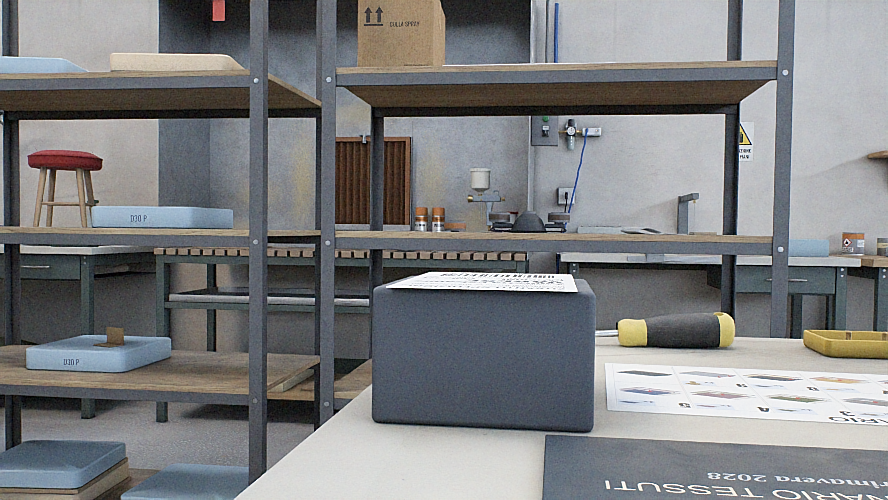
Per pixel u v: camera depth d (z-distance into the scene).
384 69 1.911
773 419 0.448
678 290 4.308
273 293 4.309
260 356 1.974
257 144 1.957
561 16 4.347
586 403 0.412
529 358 0.415
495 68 1.874
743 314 4.265
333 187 1.933
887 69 4.123
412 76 1.902
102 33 4.726
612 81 1.837
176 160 4.012
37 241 2.054
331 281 1.942
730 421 0.444
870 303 4.173
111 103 2.432
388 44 2.038
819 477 0.334
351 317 4.570
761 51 4.207
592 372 0.412
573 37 4.341
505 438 0.402
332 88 1.925
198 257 3.780
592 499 0.303
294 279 4.610
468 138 4.190
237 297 3.770
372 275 2.483
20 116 2.620
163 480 2.306
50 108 2.551
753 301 4.255
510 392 0.417
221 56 2.077
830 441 0.403
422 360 0.423
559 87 2.072
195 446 3.426
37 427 3.716
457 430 0.417
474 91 2.146
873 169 4.149
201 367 2.273
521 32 4.133
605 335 0.731
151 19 4.680
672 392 0.519
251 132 1.958
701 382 0.555
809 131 4.187
